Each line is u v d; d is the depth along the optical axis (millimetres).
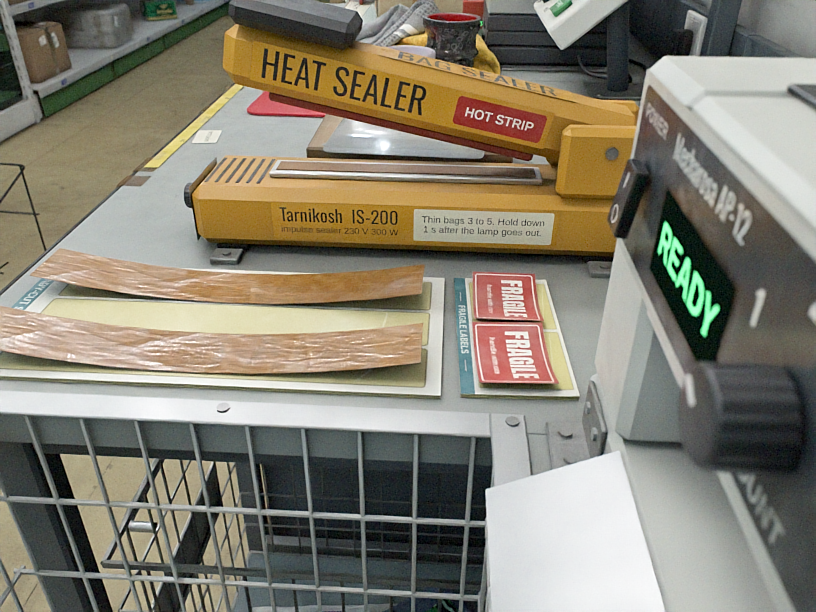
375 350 458
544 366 460
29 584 1312
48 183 3033
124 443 437
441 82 541
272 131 903
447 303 537
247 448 432
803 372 169
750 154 207
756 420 167
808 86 252
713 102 245
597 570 297
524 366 460
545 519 331
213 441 431
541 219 569
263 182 589
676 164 268
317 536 1214
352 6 1726
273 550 1142
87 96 4247
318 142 662
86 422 429
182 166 791
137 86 4461
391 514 1173
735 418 167
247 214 585
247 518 1150
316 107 568
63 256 560
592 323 514
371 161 635
